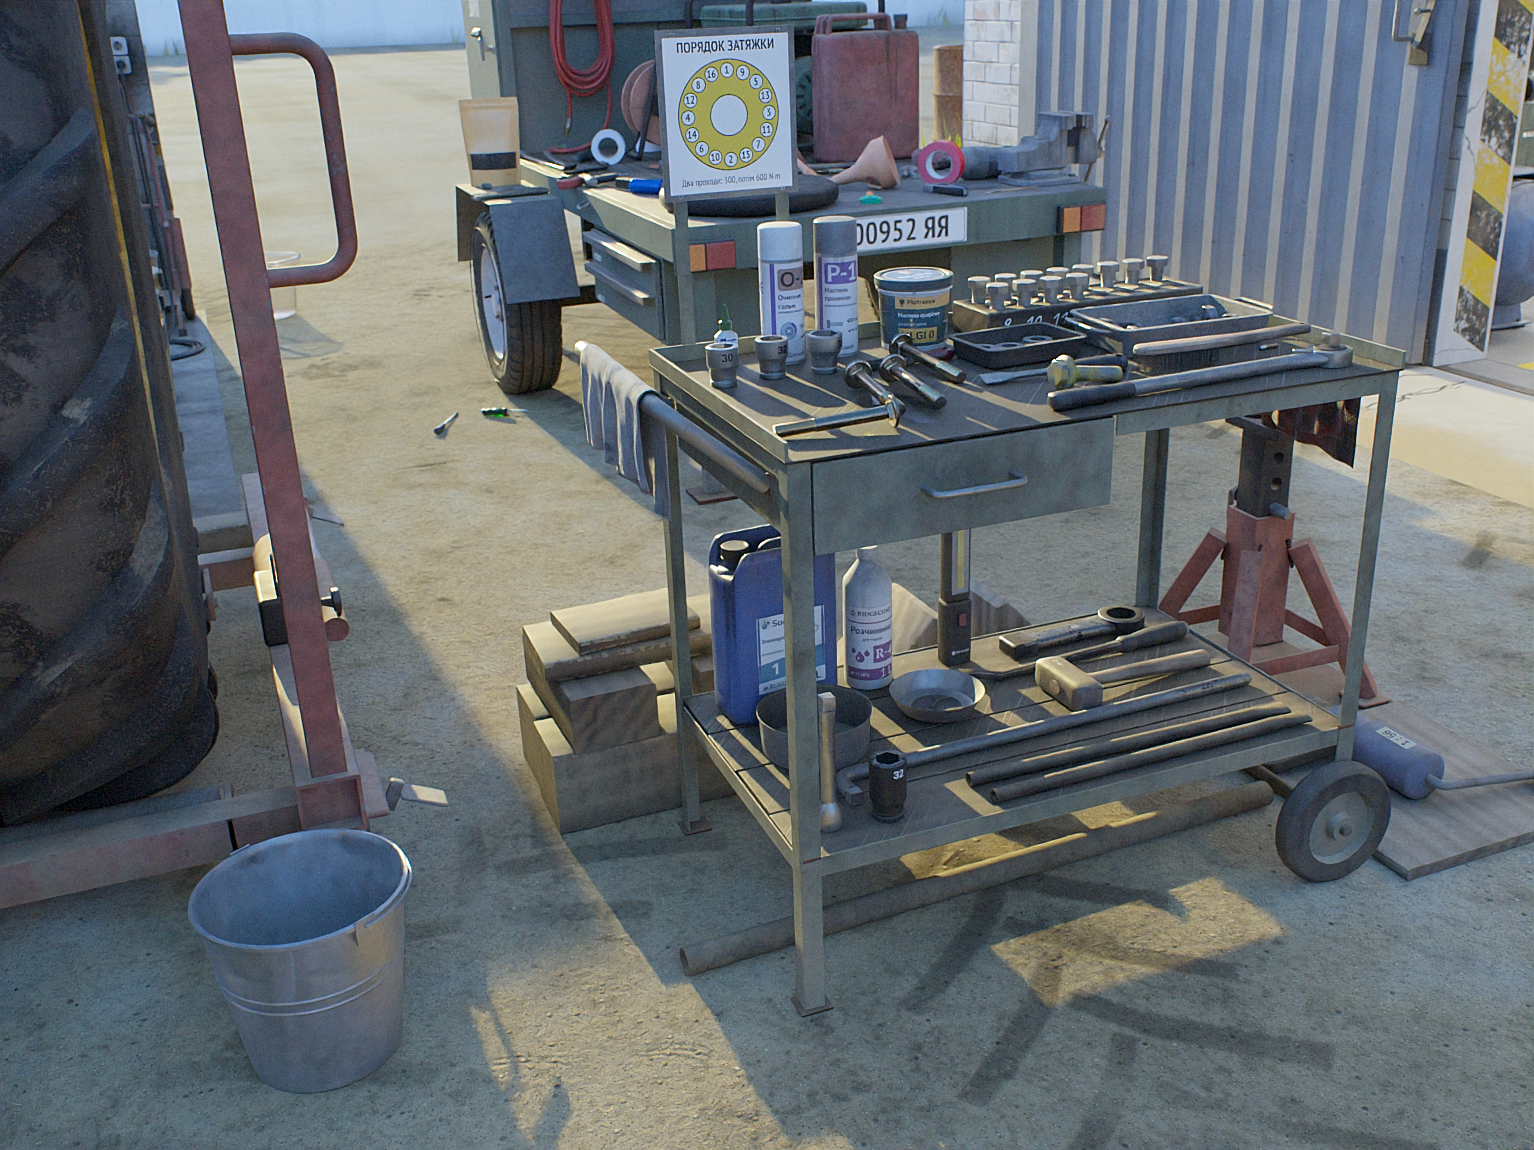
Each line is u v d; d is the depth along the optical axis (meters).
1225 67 5.724
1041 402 1.953
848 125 4.911
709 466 2.128
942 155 4.690
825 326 2.212
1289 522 2.768
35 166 1.658
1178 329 2.156
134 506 1.872
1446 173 4.957
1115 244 6.630
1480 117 4.870
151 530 1.902
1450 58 4.746
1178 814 2.423
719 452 1.779
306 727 2.070
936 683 2.404
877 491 1.807
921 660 2.531
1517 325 5.625
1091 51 6.556
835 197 4.047
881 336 2.265
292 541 1.976
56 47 1.714
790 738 1.909
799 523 1.785
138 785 2.352
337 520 3.503
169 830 2.231
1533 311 5.896
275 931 2.055
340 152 1.850
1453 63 4.757
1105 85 6.470
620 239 4.326
